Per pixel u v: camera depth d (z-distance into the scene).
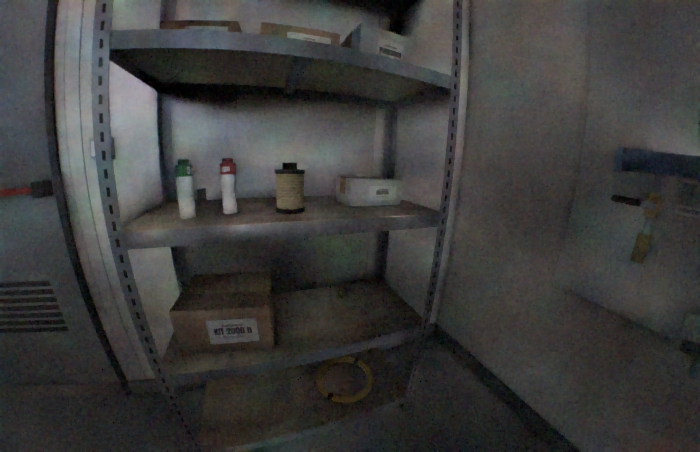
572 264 0.721
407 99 0.895
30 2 0.407
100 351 0.820
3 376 0.606
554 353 0.786
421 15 0.943
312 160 0.949
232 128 0.803
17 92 0.480
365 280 1.201
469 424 0.888
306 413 0.861
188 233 0.481
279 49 0.454
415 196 1.185
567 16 0.622
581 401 0.657
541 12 0.705
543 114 0.797
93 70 0.319
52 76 0.491
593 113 0.609
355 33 0.644
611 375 0.576
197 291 0.690
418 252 1.288
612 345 0.589
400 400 0.952
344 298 1.012
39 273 0.650
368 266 1.185
